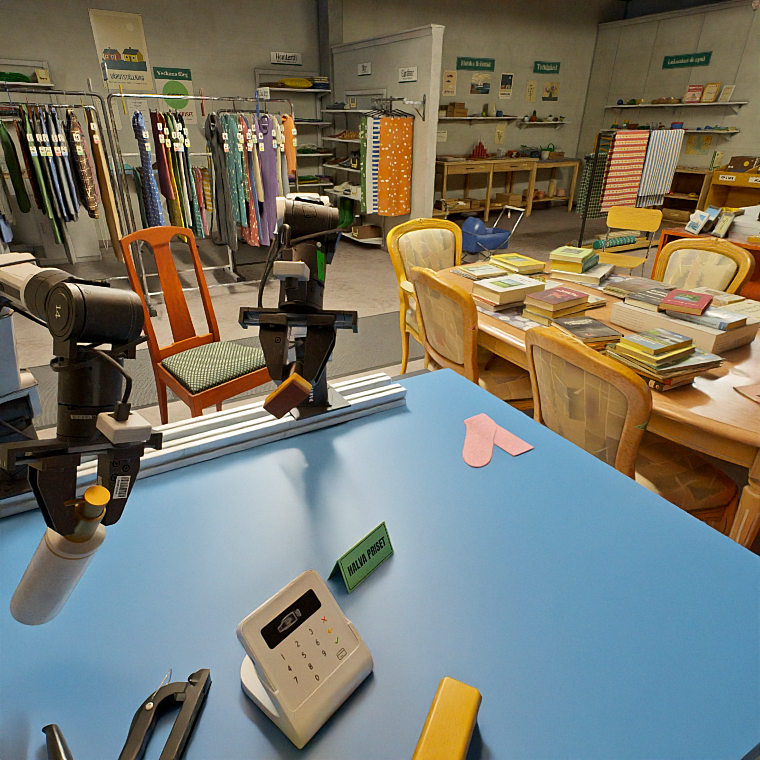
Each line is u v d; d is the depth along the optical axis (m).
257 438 1.095
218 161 4.324
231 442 1.065
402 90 5.565
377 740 0.588
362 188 5.878
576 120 9.303
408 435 1.140
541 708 0.622
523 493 0.969
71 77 5.775
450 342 2.104
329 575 0.779
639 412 1.324
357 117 6.462
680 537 0.874
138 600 0.752
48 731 0.581
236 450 1.077
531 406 2.240
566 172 9.648
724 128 7.297
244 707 0.619
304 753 0.577
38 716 0.613
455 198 8.454
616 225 4.459
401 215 6.061
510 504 0.941
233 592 0.764
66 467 0.530
